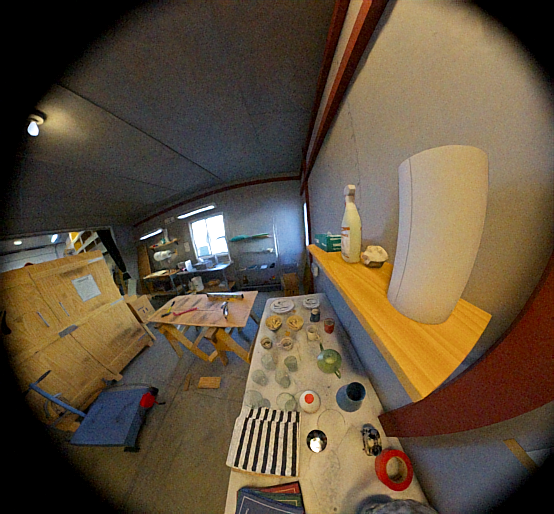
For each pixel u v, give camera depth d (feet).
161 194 4.624
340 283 0.828
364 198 1.398
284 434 0.677
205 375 2.636
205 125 1.887
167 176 3.404
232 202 7.715
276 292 9.026
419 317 0.362
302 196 8.077
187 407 1.396
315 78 1.107
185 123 1.447
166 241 7.132
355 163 1.348
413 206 0.328
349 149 1.359
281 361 1.902
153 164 2.161
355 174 1.441
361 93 0.601
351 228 1.114
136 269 6.646
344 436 0.633
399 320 0.413
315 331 2.542
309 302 3.758
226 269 9.467
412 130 0.423
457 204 0.184
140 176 2.207
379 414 0.789
